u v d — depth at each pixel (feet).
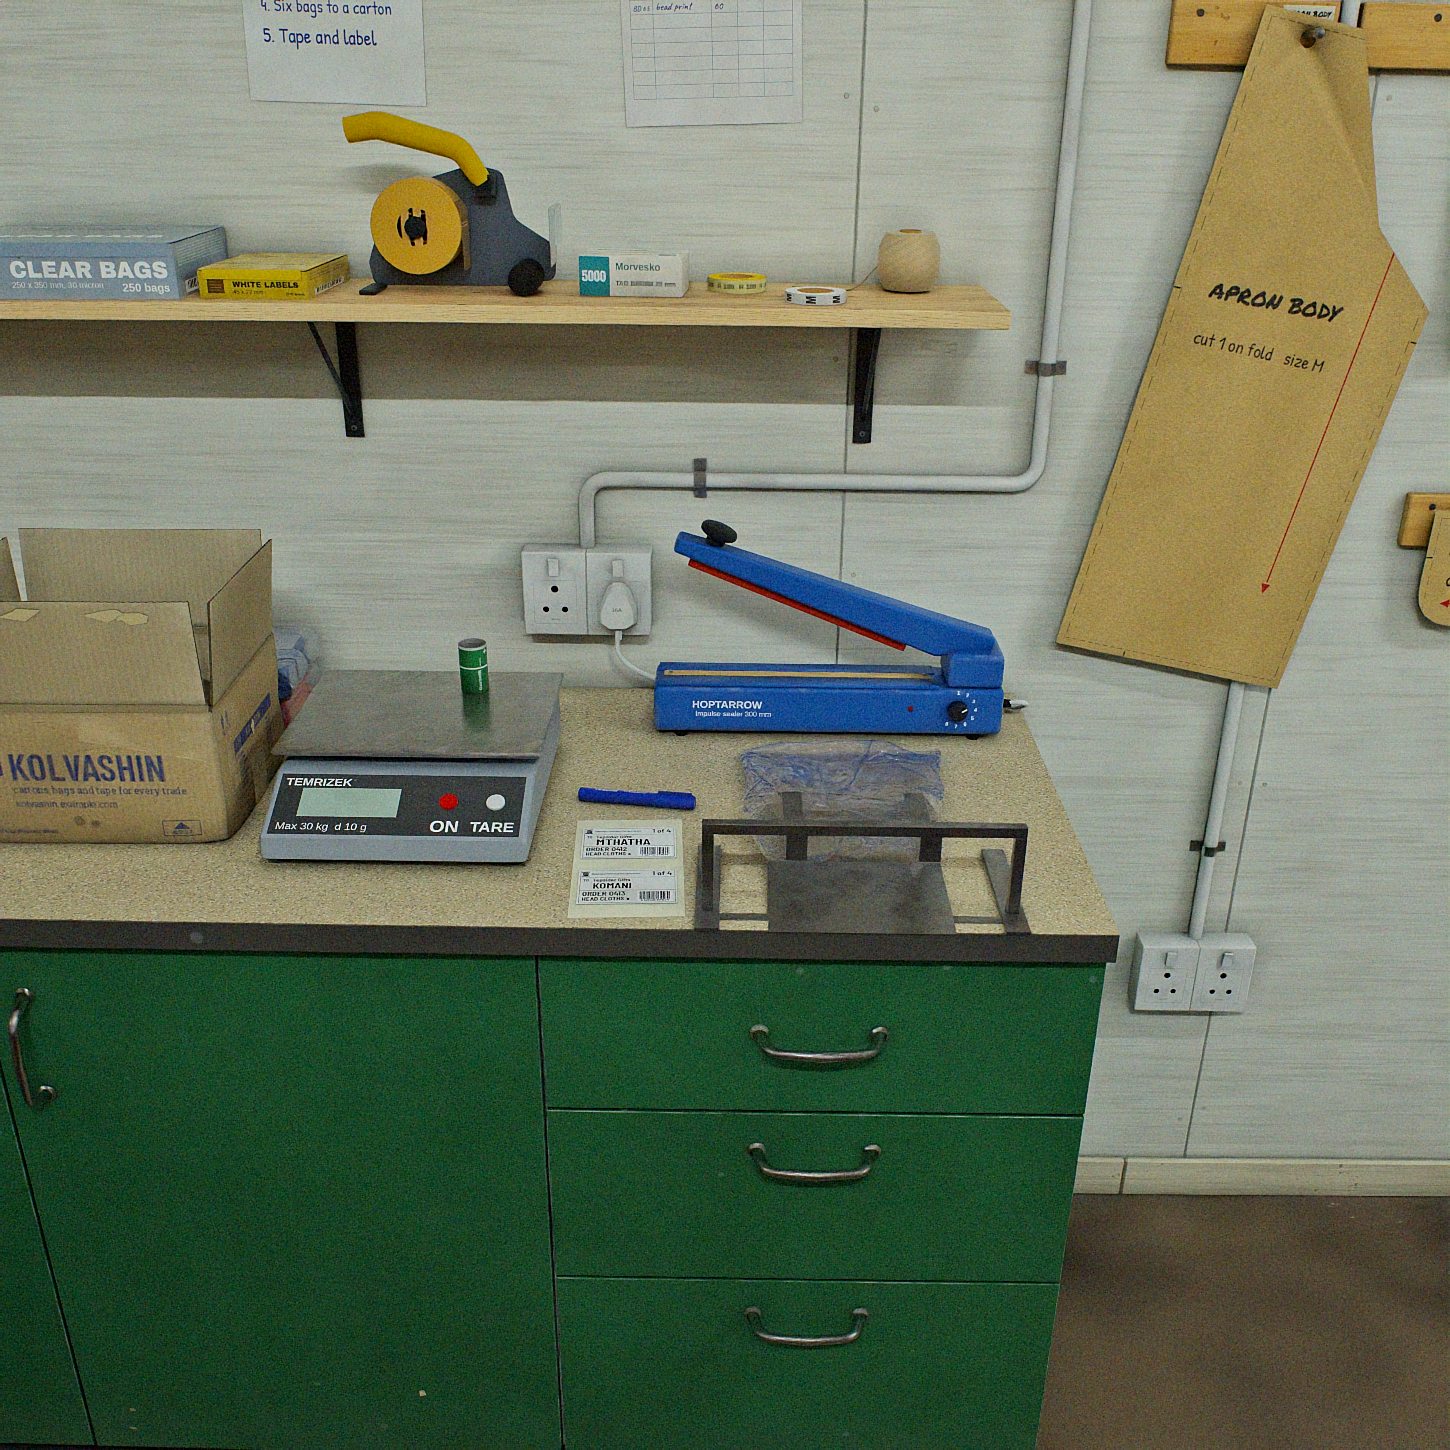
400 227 5.342
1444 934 7.160
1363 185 5.617
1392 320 5.830
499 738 5.333
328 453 6.197
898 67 5.548
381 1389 5.766
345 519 6.319
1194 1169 7.744
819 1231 5.397
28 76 5.582
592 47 5.528
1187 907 7.106
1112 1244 7.492
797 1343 5.435
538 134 5.660
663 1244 5.431
